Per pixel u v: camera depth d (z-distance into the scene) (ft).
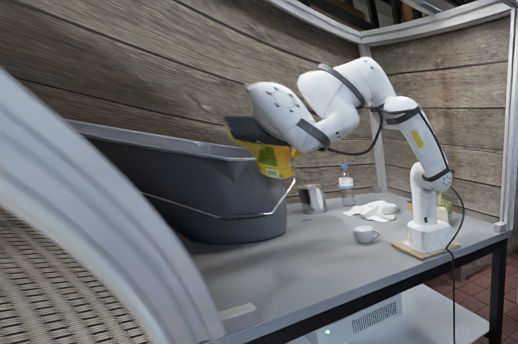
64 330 6.425
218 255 3.129
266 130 2.342
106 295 7.283
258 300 2.398
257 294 2.476
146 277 1.794
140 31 4.045
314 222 4.177
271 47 4.514
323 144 2.295
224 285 2.610
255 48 4.432
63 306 7.039
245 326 2.096
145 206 1.722
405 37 4.403
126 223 1.737
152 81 4.087
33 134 1.618
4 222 10.477
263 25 4.464
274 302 2.371
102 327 6.395
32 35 3.859
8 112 1.580
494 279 4.423
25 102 1.583
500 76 3.644
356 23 6.663
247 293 2.492
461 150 4.413
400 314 5.107
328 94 2.288
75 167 1.641
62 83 3.917
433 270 3.284
